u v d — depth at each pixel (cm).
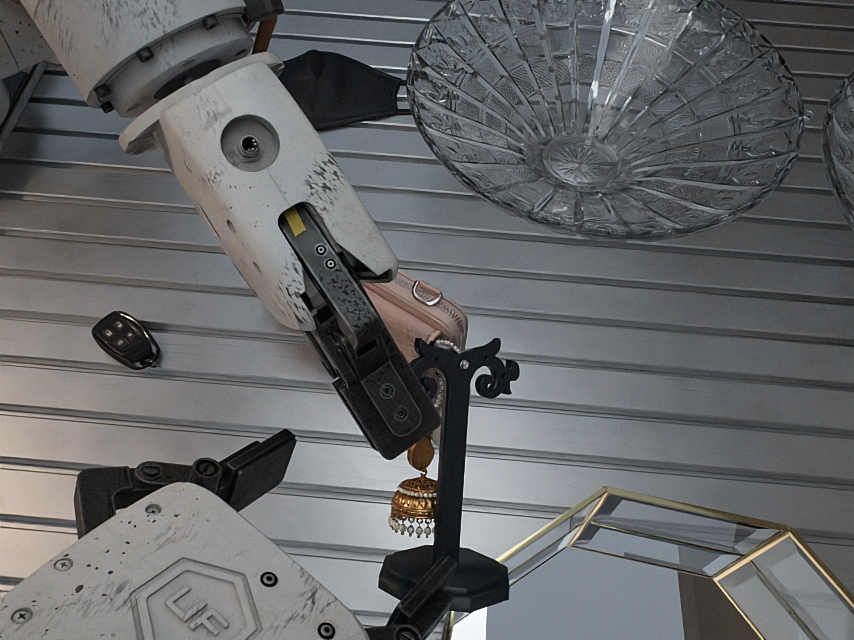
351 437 61.5
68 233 71.6
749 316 68.1
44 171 75.7
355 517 57.6
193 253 70.6
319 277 27.8
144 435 60.8
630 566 55.5
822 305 68.9
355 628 24.9
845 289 70.0
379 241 28.4
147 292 68.1
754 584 55.0
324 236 28.6
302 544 56.8
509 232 72.8
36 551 55.7
